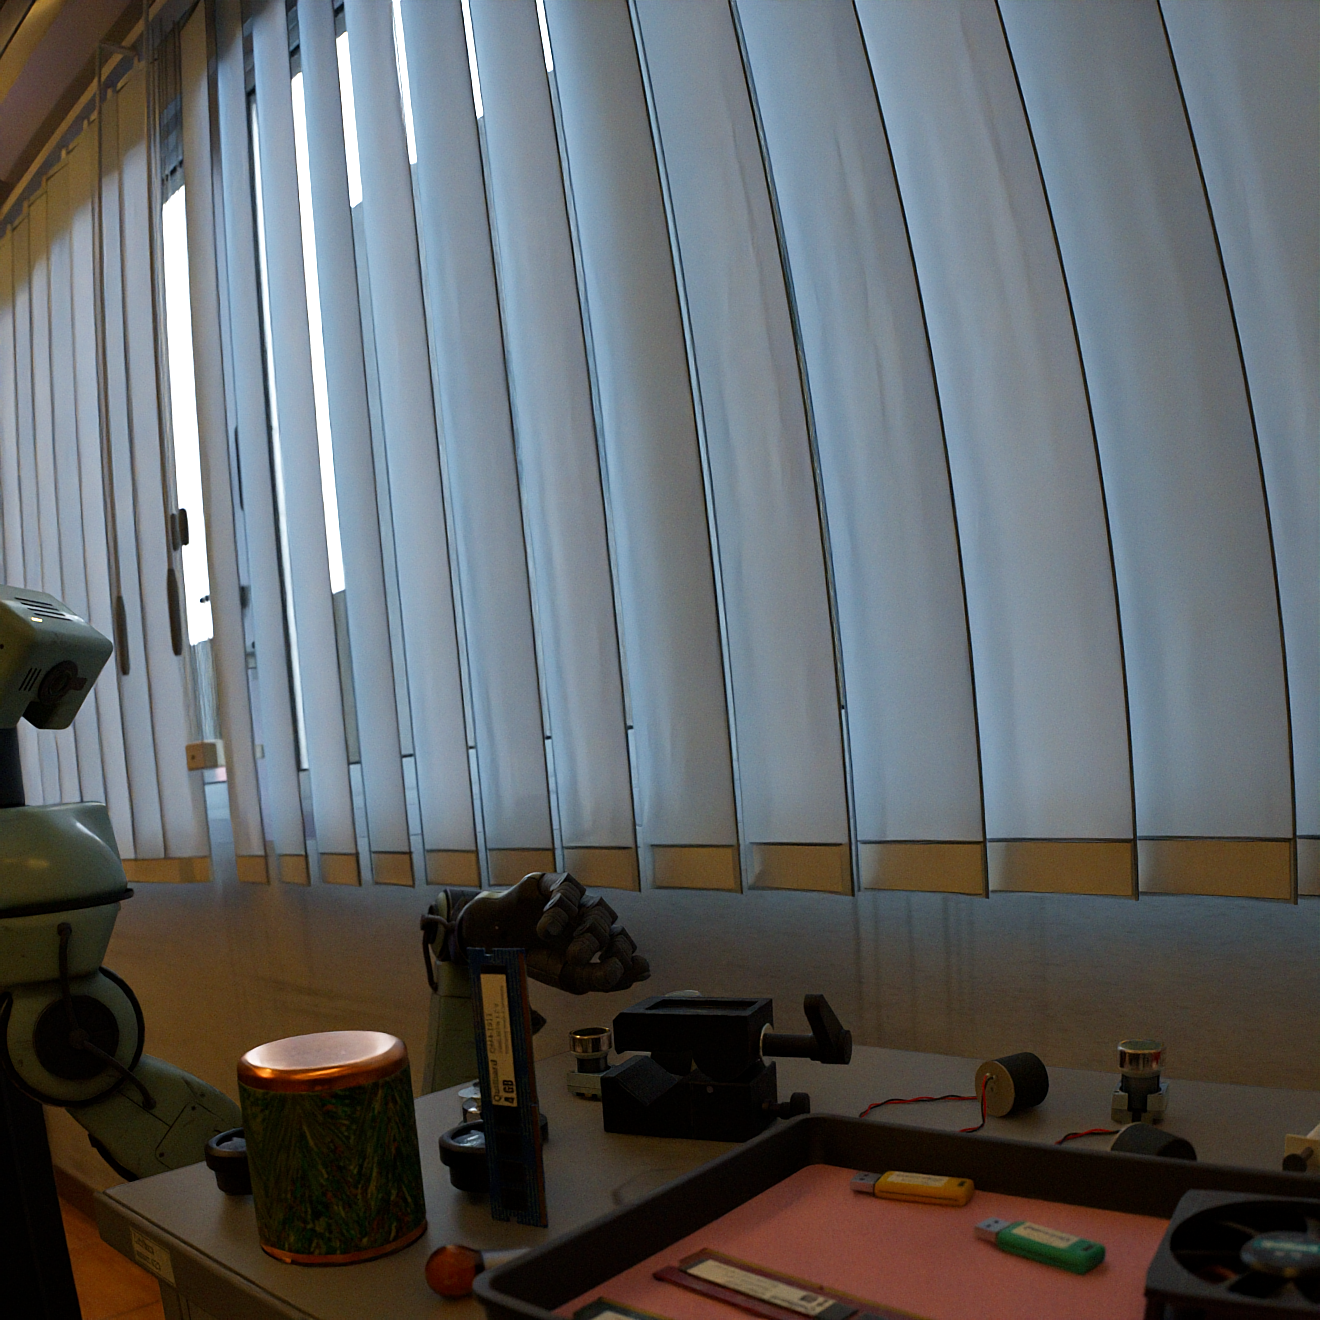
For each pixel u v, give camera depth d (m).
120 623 1.661
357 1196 0.488
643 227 0.918
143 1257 0.564
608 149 0.938
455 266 1.119
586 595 1.046
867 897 0.944
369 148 1.204
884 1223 0.451
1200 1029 0.729
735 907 1.056
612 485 1.014
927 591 0.784
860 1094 0.659
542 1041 1.290
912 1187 0.467
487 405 1.109
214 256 1.472
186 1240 0.532
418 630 1.262
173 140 1.741
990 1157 0.466
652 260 0.916
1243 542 0.595
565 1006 1.253
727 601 0.942
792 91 0.785
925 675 0.798
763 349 0.853
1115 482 0.669
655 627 0.998
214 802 1.894
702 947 1.093
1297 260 0.533
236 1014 1.861
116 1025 0.841
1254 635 0.600
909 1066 0.704
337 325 1.299
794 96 0.785
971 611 0.770
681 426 0.922
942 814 0.803
